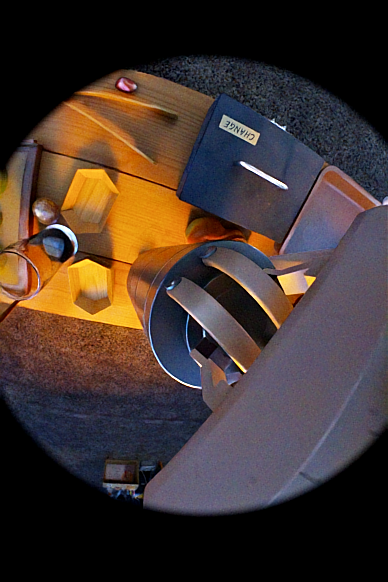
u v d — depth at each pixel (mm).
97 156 318
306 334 81
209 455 66
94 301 416
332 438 53
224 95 244
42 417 1898
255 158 292
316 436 55
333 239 482
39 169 305
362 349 65
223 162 287
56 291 417
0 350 1420
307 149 297
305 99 1005
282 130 278
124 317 481
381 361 60
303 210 377
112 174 337
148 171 346
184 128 323
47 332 1415
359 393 58
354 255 96
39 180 314
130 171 340
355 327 72
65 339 1478
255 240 449
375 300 74
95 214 362
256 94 966
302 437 56
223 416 75
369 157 1229
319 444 53
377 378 58
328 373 66
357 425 52
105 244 392
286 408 65
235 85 925
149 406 2067
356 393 59
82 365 1634
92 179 333
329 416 57
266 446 60
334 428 55
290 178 315
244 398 76
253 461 58
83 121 287
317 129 1100
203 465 65
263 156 292
